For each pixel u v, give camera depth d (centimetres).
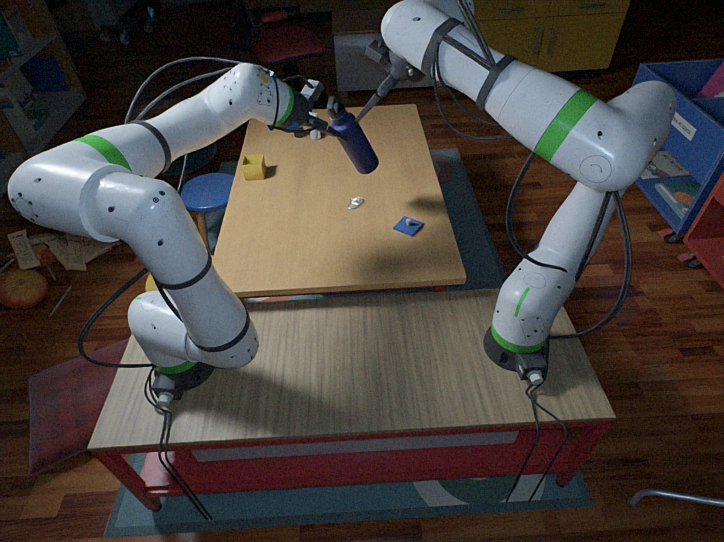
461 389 114.6
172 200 69.5
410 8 85.1
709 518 131.1
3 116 260.3
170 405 114.4
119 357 165.1
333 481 128.1
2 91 269.8
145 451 110.0
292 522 133.6
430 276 131.7
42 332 187.7
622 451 145.2
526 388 114.2
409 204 156.1
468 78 83.4
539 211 231.8
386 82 109.7
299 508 136.0
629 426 150.9
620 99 81.6
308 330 129.4
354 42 305.9
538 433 106.7
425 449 131.9
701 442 146.4
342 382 117.2
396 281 130.8
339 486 140.0
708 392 158.5
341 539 130.4
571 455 126.5
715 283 193.6
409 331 127.9
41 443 144.1
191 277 79.3
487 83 81.1
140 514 136.5
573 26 308.6
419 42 85.0
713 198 180.5
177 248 73.5
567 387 114.0
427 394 114.0
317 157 179.6
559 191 243.1
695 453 144.1
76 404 150.9
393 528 131.9
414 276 132.0
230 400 114.8
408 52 87.5
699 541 127.2
